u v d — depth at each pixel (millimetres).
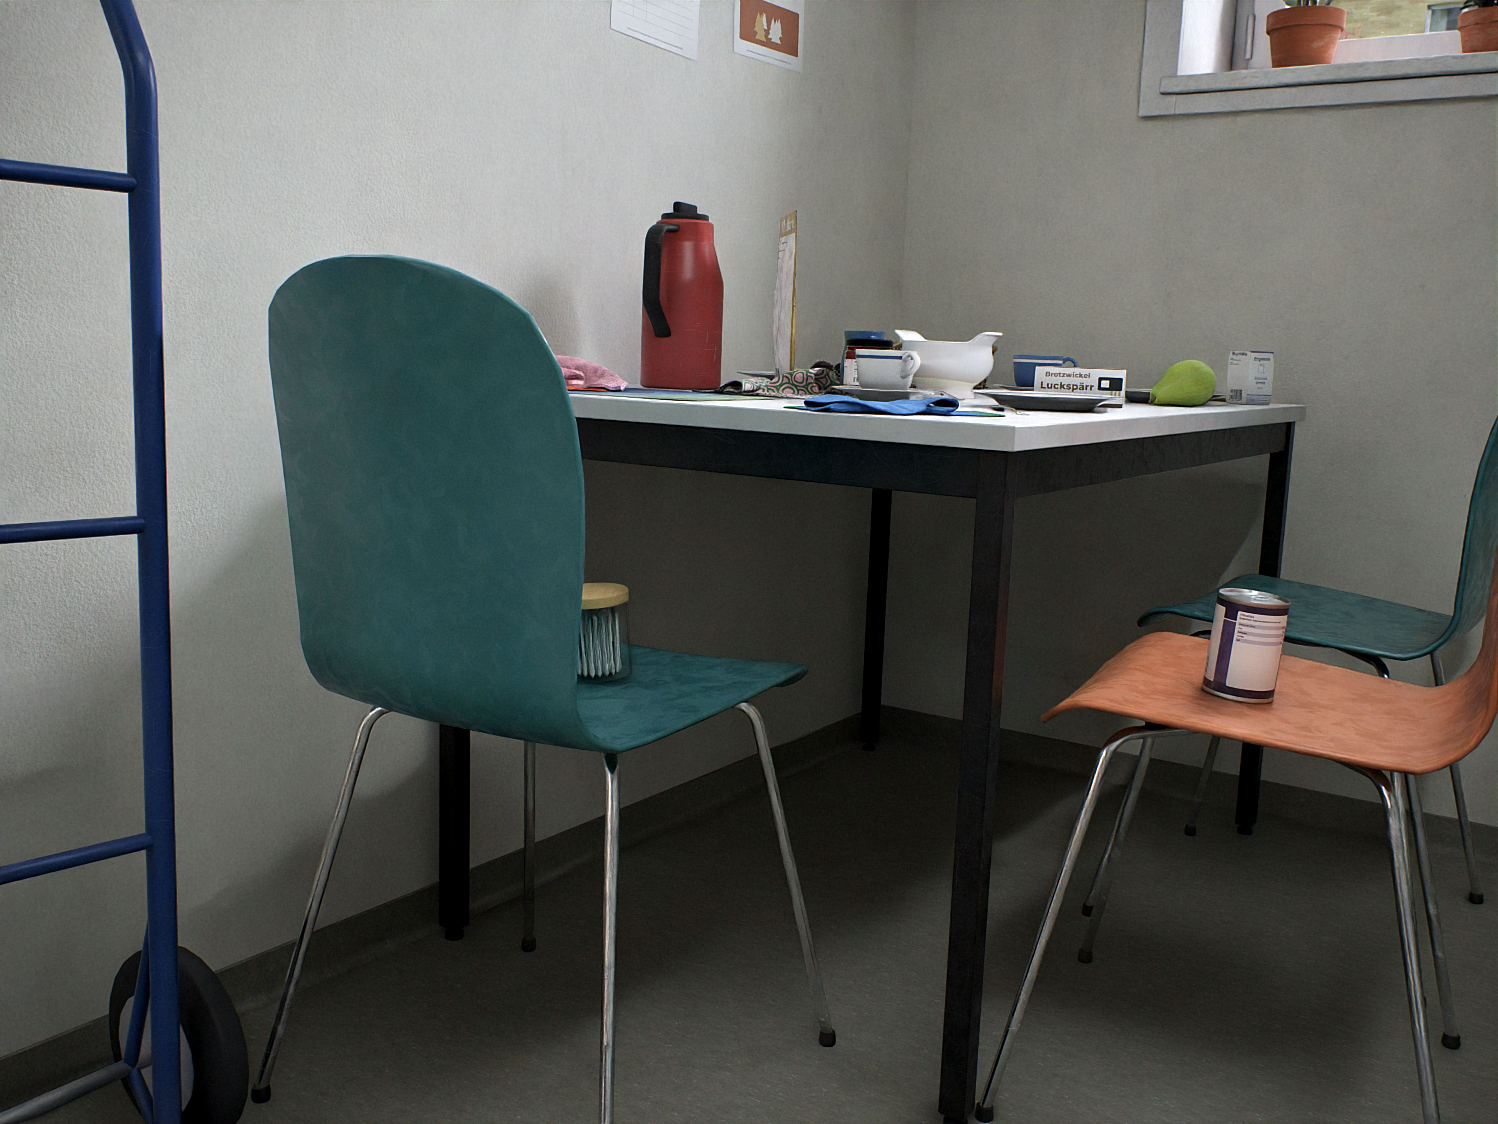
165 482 1198
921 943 1898
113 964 1498
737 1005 1701
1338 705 1506
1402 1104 1529
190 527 1513
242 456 1557
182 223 1462
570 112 1931
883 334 1984
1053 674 2697
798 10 2365
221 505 1542
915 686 2873
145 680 1216
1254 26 2620
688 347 1926
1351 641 1834
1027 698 2733
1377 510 2334
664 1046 1596
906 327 2794
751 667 1495
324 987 1708
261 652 1609
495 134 1819
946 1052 1433
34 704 1390
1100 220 2547
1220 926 1992
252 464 1569
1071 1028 1674
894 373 1666
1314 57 2414
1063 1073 1569
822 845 2257
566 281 1965
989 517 1340
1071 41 2541
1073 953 1884
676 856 2185
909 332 2059
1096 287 2565
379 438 1227
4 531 1109
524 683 1217
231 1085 1303
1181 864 2231
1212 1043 1650
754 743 2528
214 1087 1303
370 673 1313
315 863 1712
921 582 2838
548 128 1899
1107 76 2511
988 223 2671
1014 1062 1589
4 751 1370
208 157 1478
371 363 1199
